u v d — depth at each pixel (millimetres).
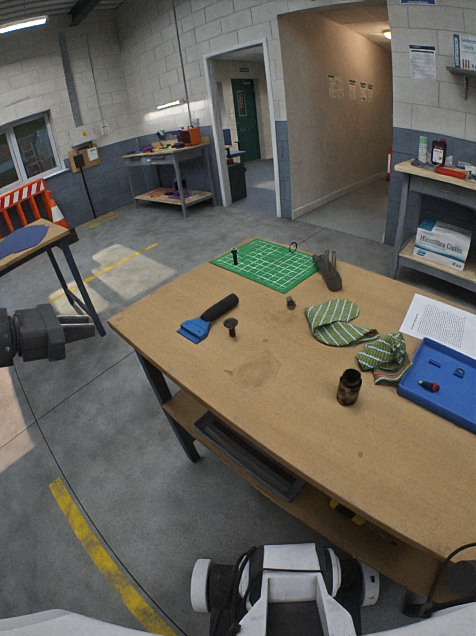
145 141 4300
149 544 978
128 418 1478
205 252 2862
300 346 623
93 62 3186
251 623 285
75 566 881
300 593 386
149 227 3673
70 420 1485
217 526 1030
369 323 652
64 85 3099
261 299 766
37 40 2379
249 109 6017
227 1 1989
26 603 705
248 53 4276
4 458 1284
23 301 2644
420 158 1741
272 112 2637
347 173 3880
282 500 686
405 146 2009
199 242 3070
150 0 2410
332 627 259
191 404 955
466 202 1454
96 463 1278
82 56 3010
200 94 3063
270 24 1973
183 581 859
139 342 688
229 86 5144
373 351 541
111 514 1078
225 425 878
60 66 2878
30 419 1498
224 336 673
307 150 3033
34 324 380
